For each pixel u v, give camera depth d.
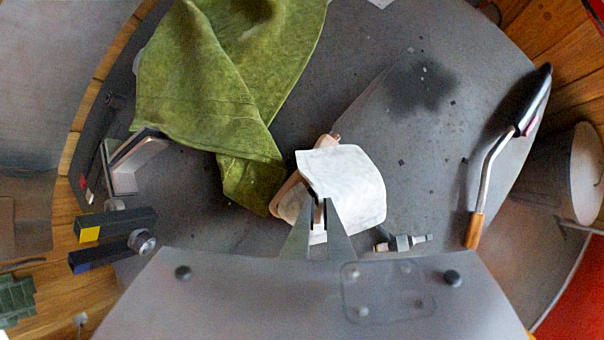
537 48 0.443
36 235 0.390
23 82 0.214
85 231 0.201
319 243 0.282
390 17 0.258
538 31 0.377
